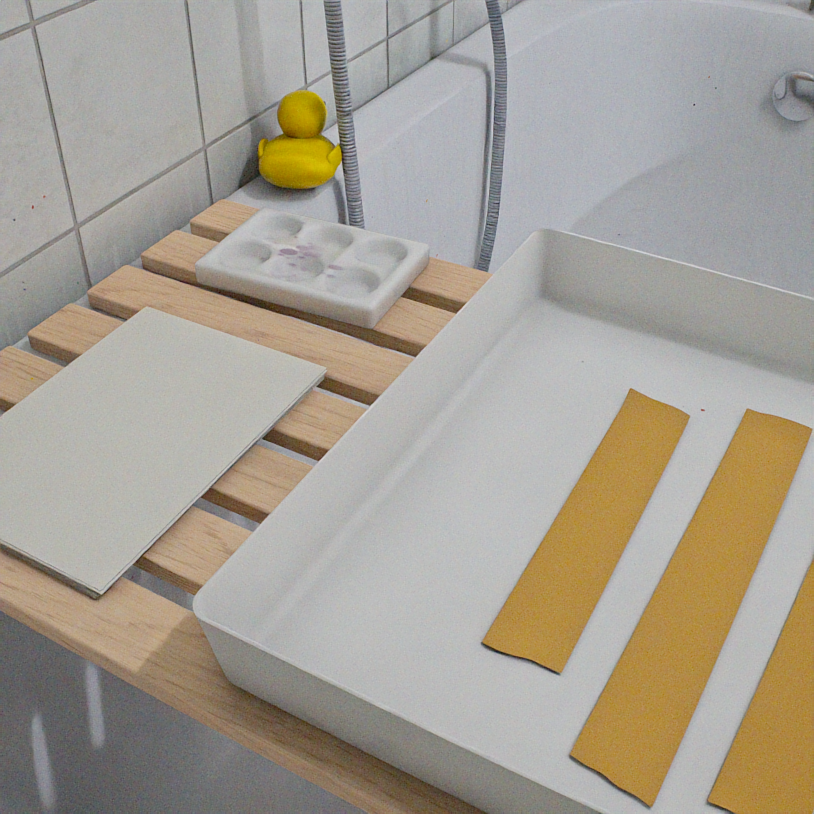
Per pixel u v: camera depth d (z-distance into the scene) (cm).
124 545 52.6
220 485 57.1
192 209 84.3
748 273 141.1
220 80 82.1
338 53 81.1
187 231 82.4
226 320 69.8
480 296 62.3
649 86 135.7
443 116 104.2
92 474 56.9
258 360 65.0
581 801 36.0
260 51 85.5
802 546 52.5
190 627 49.3
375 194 96.3
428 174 104.6
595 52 129.0
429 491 56.2
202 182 84.3
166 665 47.5
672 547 52.7
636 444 58.7
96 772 77.8
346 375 64.8
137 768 82.5
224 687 46.5
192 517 55.1
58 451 58.4
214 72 81.1
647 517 54.4
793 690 45.4
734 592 49.9
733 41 130.3
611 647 47.8
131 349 66.1
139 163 76.8
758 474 56.5
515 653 47.3
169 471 57.0
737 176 138.0
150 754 84.0
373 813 42.7
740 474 56.6
